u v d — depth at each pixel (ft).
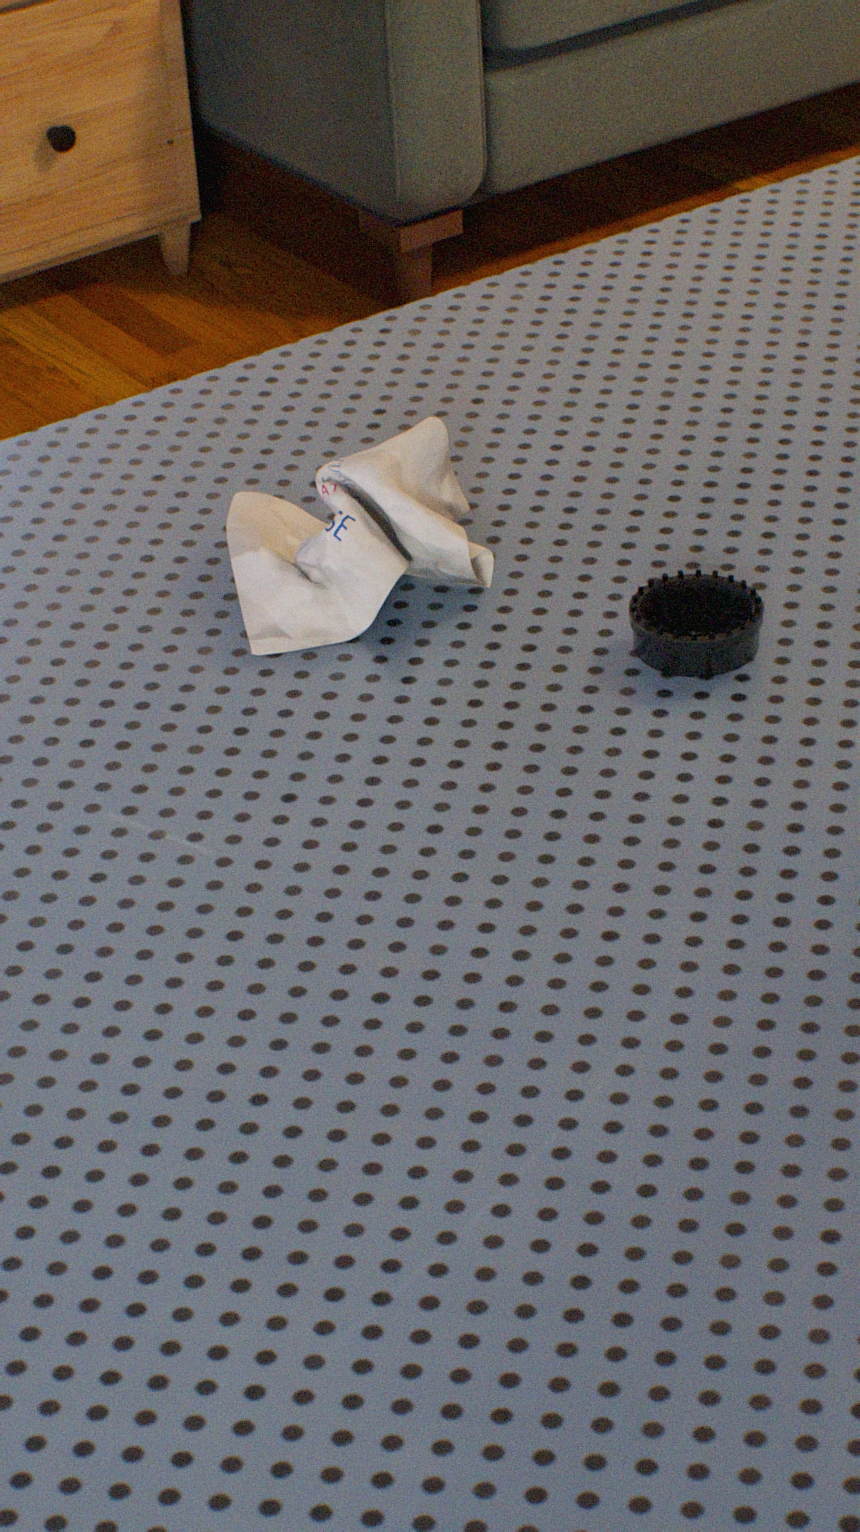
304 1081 4.184
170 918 4.525
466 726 4.930
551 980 4.347
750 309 6.221
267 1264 3.874
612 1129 4.063
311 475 5.700
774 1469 3.526
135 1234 3.936
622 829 4.658
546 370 6.027
